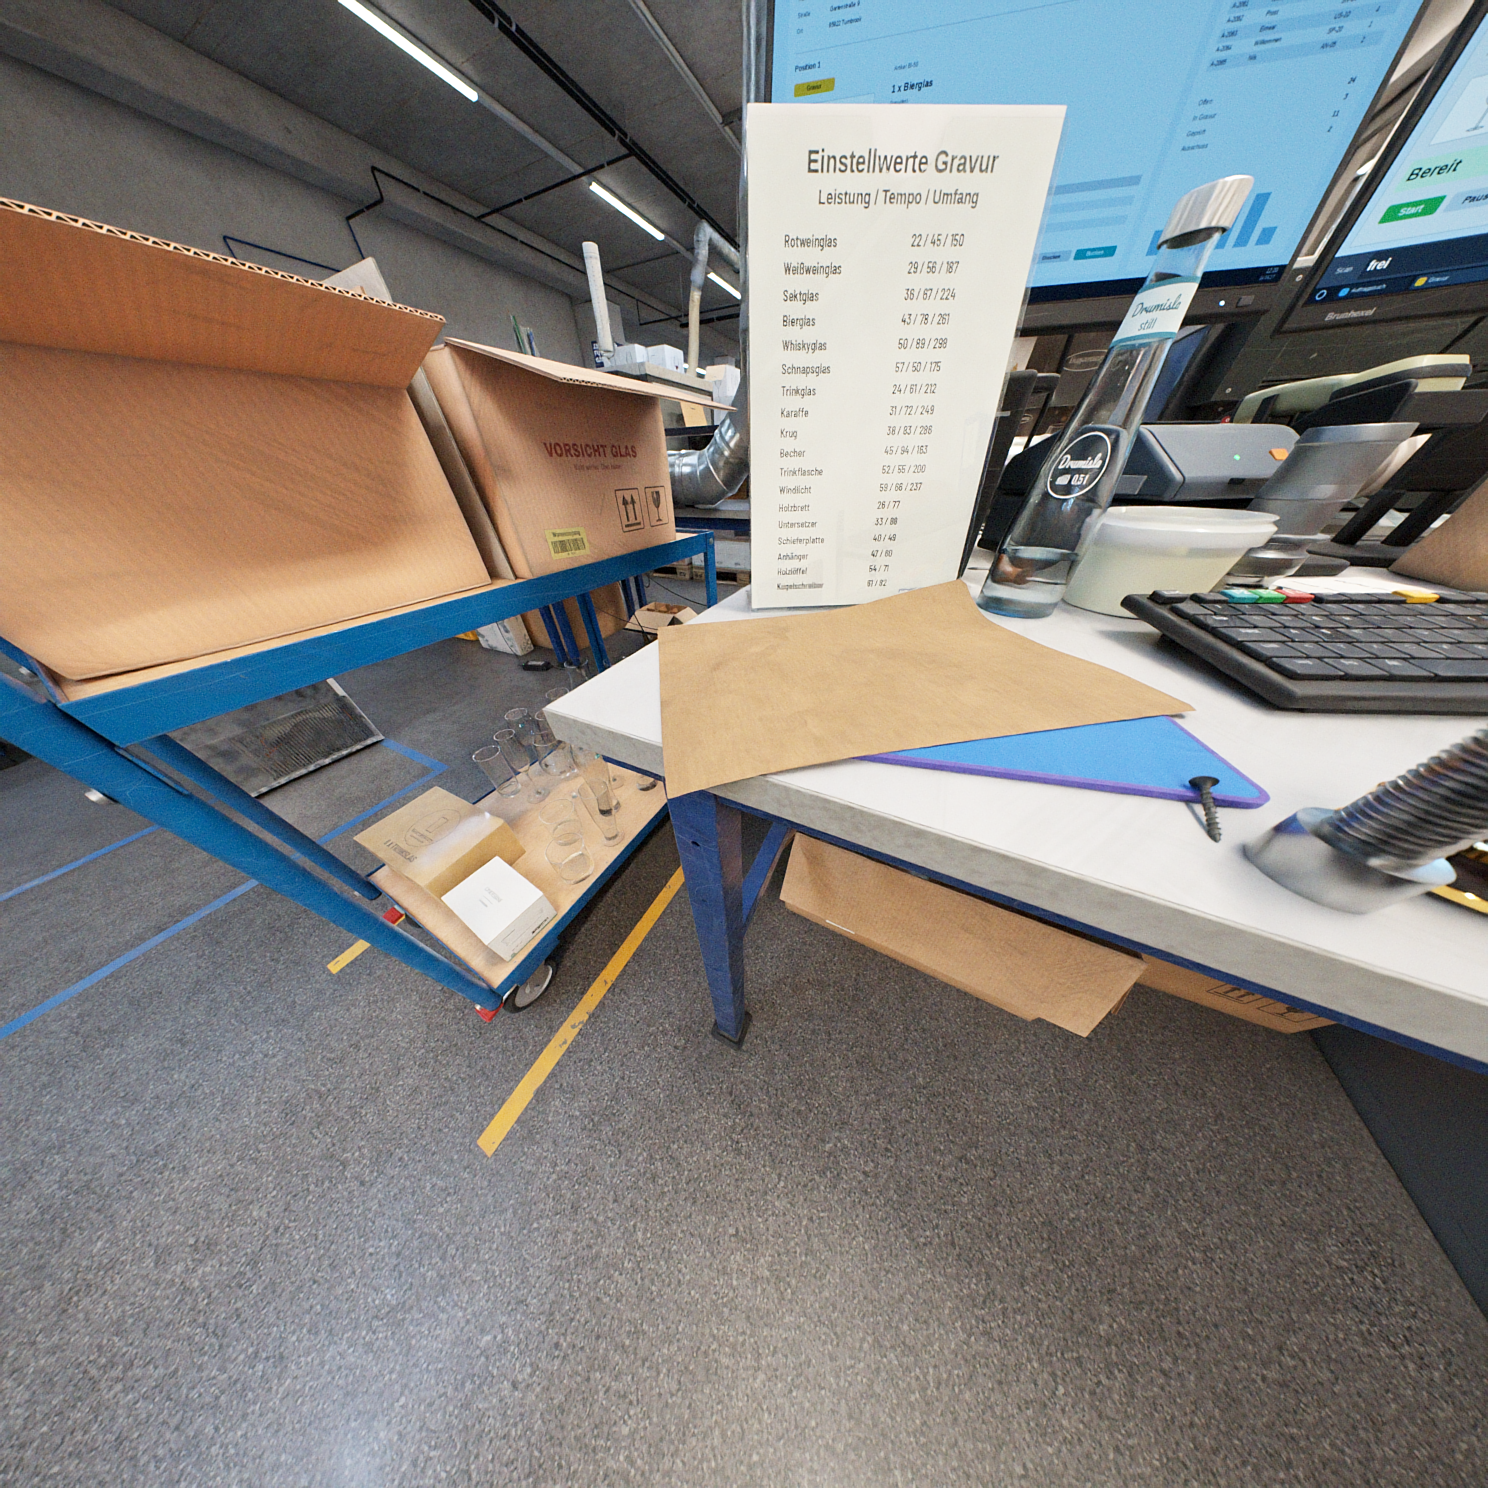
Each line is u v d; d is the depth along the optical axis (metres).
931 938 0.686
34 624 0.250
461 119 3.274
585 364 6.614
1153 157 0.329
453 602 0.408
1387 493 0.466
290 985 0.849
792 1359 0.482
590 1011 0.796
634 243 5.148
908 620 0.328
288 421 0.312
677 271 5.914
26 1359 0.493
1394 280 0.359
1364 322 0.377
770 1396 0.464
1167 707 0.199
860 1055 0.728
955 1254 0.544
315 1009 0.810
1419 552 0.408
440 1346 0.494
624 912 0.972
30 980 0.868
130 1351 0.496
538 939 0.711
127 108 2.842
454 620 0.414
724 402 2.744
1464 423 0.344
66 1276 0.544
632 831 0.917
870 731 0.188
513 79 2.951
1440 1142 0.566
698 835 0.277
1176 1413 0.450
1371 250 0.357
